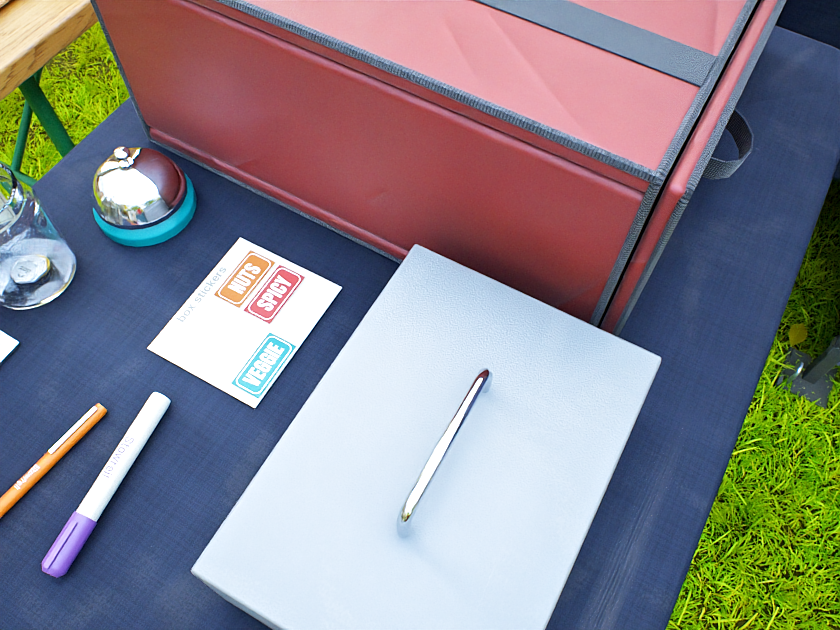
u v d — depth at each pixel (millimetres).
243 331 564
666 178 631
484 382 416
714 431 533
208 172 646
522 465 424
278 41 468
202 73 535
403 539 401
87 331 563
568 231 461
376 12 454
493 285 486
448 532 404
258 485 414
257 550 396
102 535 486
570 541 402
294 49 465
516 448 429
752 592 1187
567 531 405
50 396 535
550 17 453
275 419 531
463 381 450
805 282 1474
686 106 419
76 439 512
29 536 484
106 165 586
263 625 460
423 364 455
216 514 495
